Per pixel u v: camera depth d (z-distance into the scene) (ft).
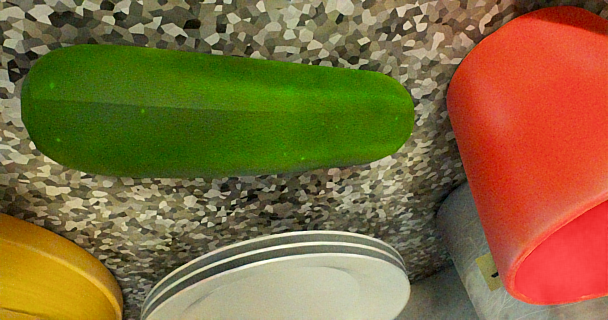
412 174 0.888
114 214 0.800
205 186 0.791
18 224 0.748
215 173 0.531
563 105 0.502
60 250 0.796
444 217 0.966
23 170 0.679
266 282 0.971
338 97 0.545
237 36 0.579
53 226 0.792
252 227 0.918
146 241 0.882
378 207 0.955
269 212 0.890
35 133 0.479
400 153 0.830
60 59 0.475
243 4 0.548
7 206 0.731
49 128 0.466
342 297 1.114
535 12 0.630
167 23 0.547
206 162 0.509
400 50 0.649
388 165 0.851
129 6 0.522
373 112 0.567
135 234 0.857
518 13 0.641
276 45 0.601
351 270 0.962
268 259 0.886
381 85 0.592
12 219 0.744
